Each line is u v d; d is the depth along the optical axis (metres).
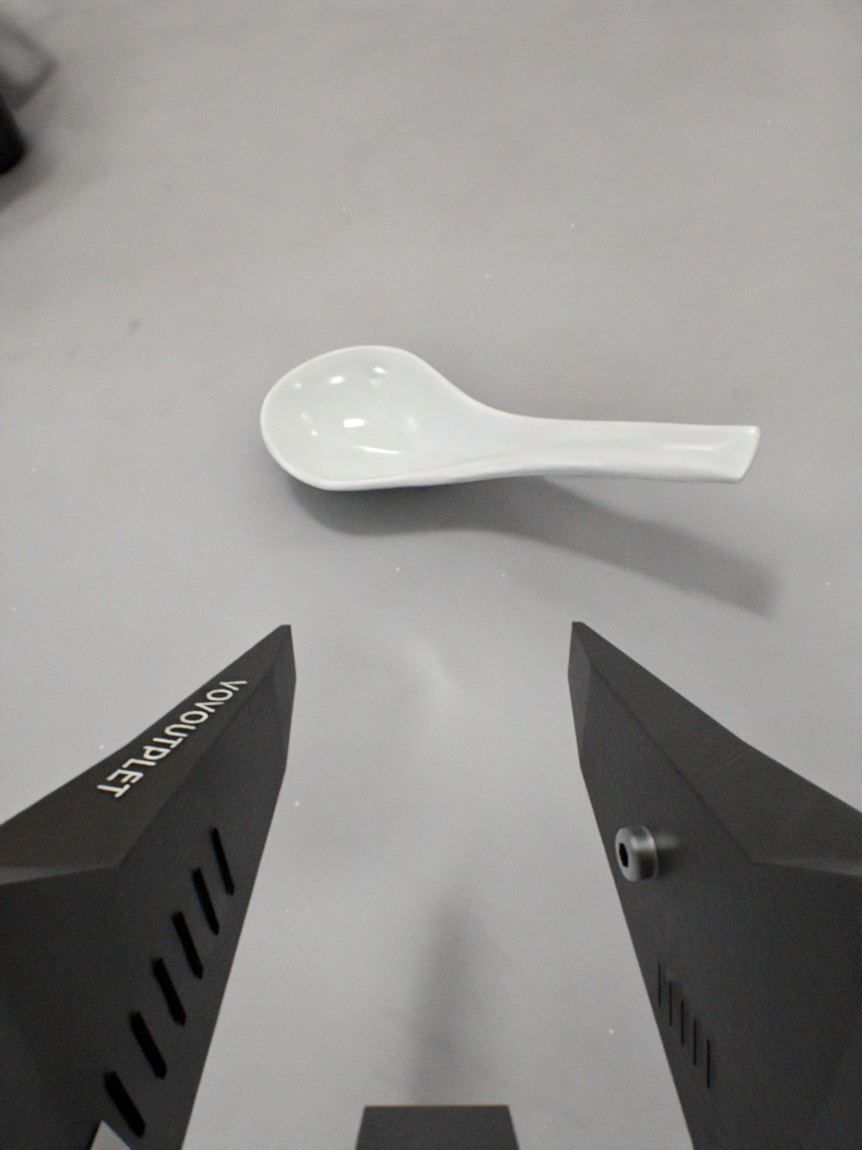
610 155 0.275
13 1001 0.058
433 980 0.166
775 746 0.175
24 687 0.218
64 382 0.272
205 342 0.268
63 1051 0.065
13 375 0.278
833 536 0.195
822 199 0.247
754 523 0.201
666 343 0.232
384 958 0.169
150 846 0.077
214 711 0.098
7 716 0.214
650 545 0.203
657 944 0.095
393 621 0.206
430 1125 0.053
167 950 0.083
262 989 0.171
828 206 0.246
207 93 0.340
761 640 0.187
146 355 0.271
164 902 0.081
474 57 0.316
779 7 0.296
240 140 0.319
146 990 0.079
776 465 0.207
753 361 0.224
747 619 0.189
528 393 0.233
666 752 0.088
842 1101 0.060
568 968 0.162
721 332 0.231
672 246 0.250
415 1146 0.050
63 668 0.218
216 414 0.252
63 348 0.280
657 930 0.094
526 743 0.185
